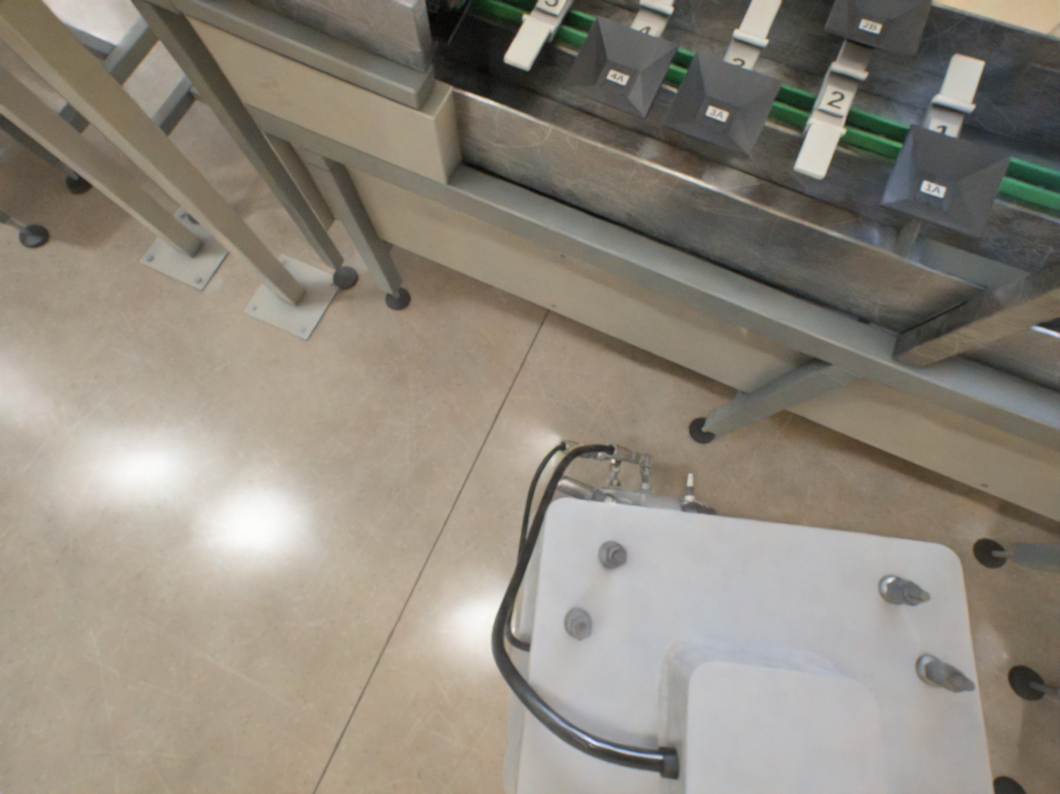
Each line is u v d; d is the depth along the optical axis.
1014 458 0.878
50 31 0.697
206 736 1.199
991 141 0.839
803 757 0.411
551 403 1.417
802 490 1.362
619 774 0.456
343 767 1.185
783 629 0.489
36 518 1.322
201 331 1.459
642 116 0.625
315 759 1.189
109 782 1.176
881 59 0.786
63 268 1.504
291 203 1.116
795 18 0.783
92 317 1.466
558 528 0.511
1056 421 0.697
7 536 1.310
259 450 1.373
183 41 0.758
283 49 0.658
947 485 1.371
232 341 1.453
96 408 1.398
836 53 0.803
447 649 1.251
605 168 0.676
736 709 0.418
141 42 1.382
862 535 0.513
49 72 0.730
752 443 1.394
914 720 0.472
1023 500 1.006
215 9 0.651
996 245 0.732
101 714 1.210
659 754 0.431
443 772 1.184
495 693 1.227
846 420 1.006
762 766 0.409
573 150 0.671
